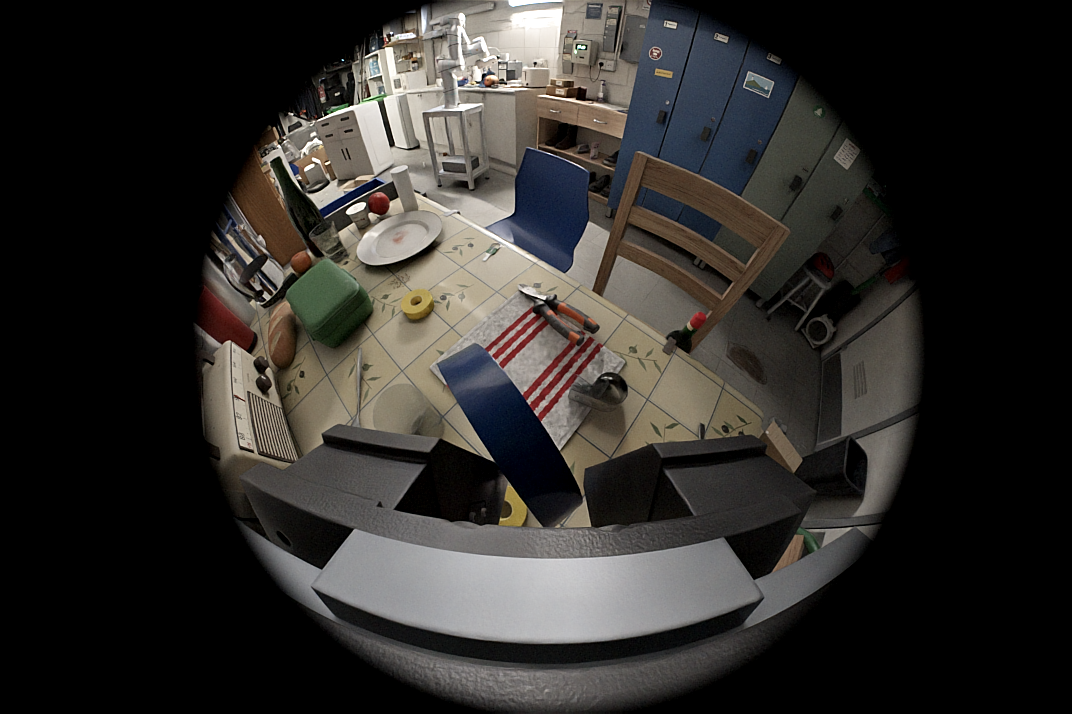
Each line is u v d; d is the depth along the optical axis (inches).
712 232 59.31
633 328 19.02
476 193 82.33
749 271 20.18
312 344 15.73
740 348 55.95
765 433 35.02
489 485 3.17
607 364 17.04
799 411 48.04
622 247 27.54
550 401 15.37
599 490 3.34
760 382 51.36
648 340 18.58
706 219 58.02
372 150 81.53
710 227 58.76
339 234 23.07
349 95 110.63
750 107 32.65
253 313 16.19
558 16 47.48
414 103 86.67
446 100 58.19
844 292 49.55
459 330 17.60
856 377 39.74
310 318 13.64
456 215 25.22
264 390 10.92
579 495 4.28
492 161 92.33
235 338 12.47
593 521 3.56
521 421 3.81
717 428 15.36
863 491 23.36
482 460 2.85
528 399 15.32
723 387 17.03
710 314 25.67
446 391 15.20
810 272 49.92
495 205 78.18
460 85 71.68
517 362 16.54
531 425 3.83
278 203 46.59
